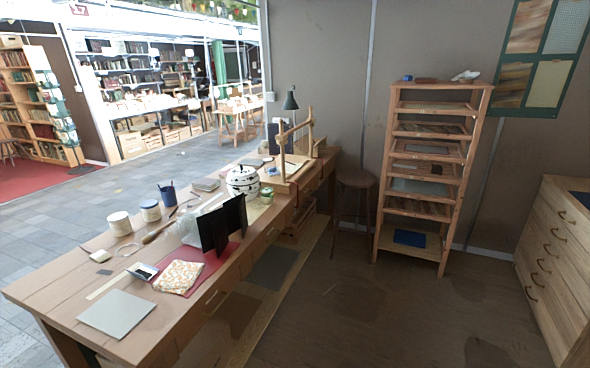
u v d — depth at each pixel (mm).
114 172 4592
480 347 1672
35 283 1023
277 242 2382
